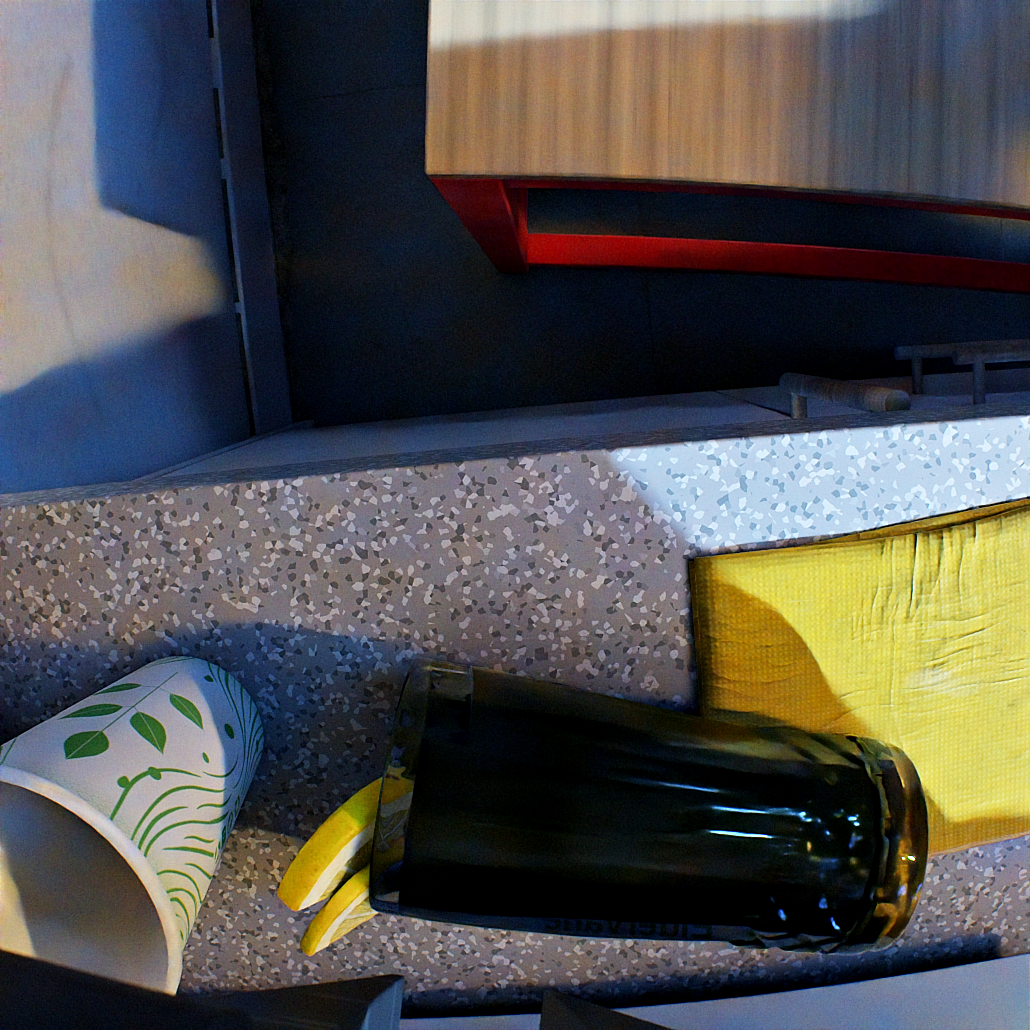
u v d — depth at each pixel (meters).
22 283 0.562
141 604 0.278
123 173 0.721
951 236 1.097
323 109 1.089
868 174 0.427
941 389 0.790
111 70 0.697
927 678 0.274
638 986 0.302
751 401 0.823
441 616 0.276
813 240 1.105
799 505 0.266
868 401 0.355
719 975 0.300
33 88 0.574
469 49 0.420
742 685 0.275
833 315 1.124
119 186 0.714
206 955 0.305
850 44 0.414
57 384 0.605
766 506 0.266
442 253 1.123
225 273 0.970
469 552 0.271
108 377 0.684
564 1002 0.098
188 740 0.229
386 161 1.101
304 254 1.127
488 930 0.298
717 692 0.276
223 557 0.274
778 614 0.270
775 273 0.983
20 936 0.209
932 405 0.662
